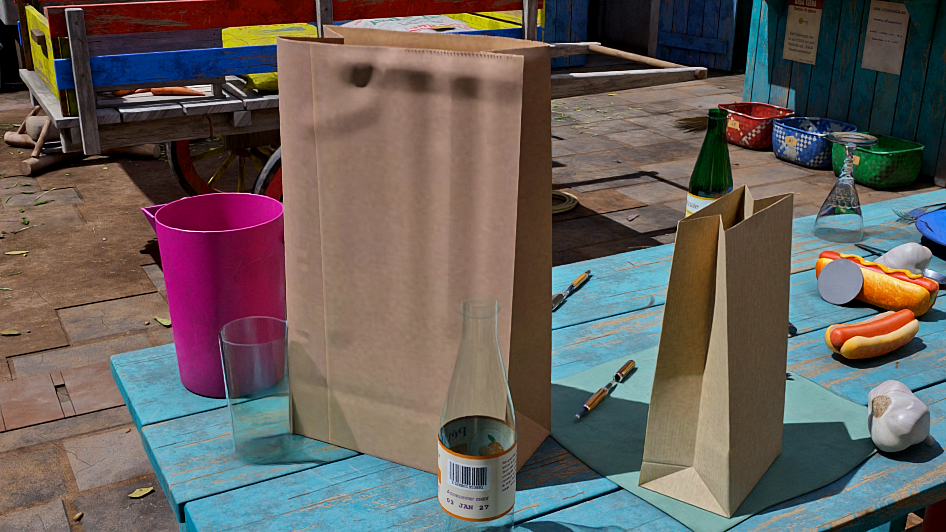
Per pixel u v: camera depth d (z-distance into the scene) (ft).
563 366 3.539
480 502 2.397
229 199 3.438
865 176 13.918
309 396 3.013
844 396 3.349
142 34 8.751
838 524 2.695
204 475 2.873
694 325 2.653
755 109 16.708
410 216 2.656
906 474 2.914
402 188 2.638
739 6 23.152
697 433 2.741
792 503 2.773
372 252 2.736
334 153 2.672
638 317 3.943
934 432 3.139
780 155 15.292
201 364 3.251
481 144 2.536
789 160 15.166
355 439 2.984
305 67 2.623
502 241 2.583
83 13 8.168
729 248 2.475
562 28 22.117
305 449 3.009
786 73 16.196
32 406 7.974
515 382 2.917
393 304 2.765
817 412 3.240
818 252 4.656
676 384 2.703
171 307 3.247
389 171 2.638
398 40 2.808
